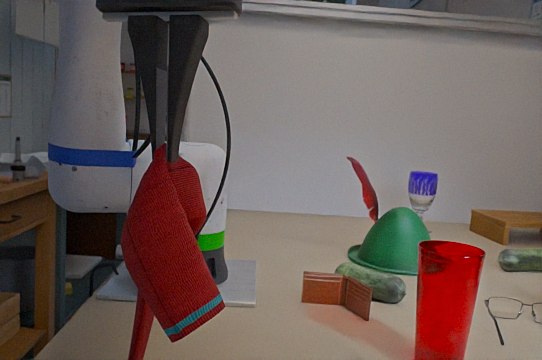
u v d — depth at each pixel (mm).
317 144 1788
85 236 3606
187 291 455
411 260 1190
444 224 1802
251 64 1745
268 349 755
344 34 1742
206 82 1748
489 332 876
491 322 921
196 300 458
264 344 770
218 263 997
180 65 462
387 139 1794
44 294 2218
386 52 1755
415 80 1770
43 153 3247
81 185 886
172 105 466
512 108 1794
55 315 2396
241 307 909
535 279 1209
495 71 1775
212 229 974
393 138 1794
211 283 471
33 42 3233
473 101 1787
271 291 1001
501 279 1190
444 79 1773
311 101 1768
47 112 3502
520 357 787
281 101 1764
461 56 1765
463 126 1797
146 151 929
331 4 1689
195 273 462
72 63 852
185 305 452
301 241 1415
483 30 1748
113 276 995
